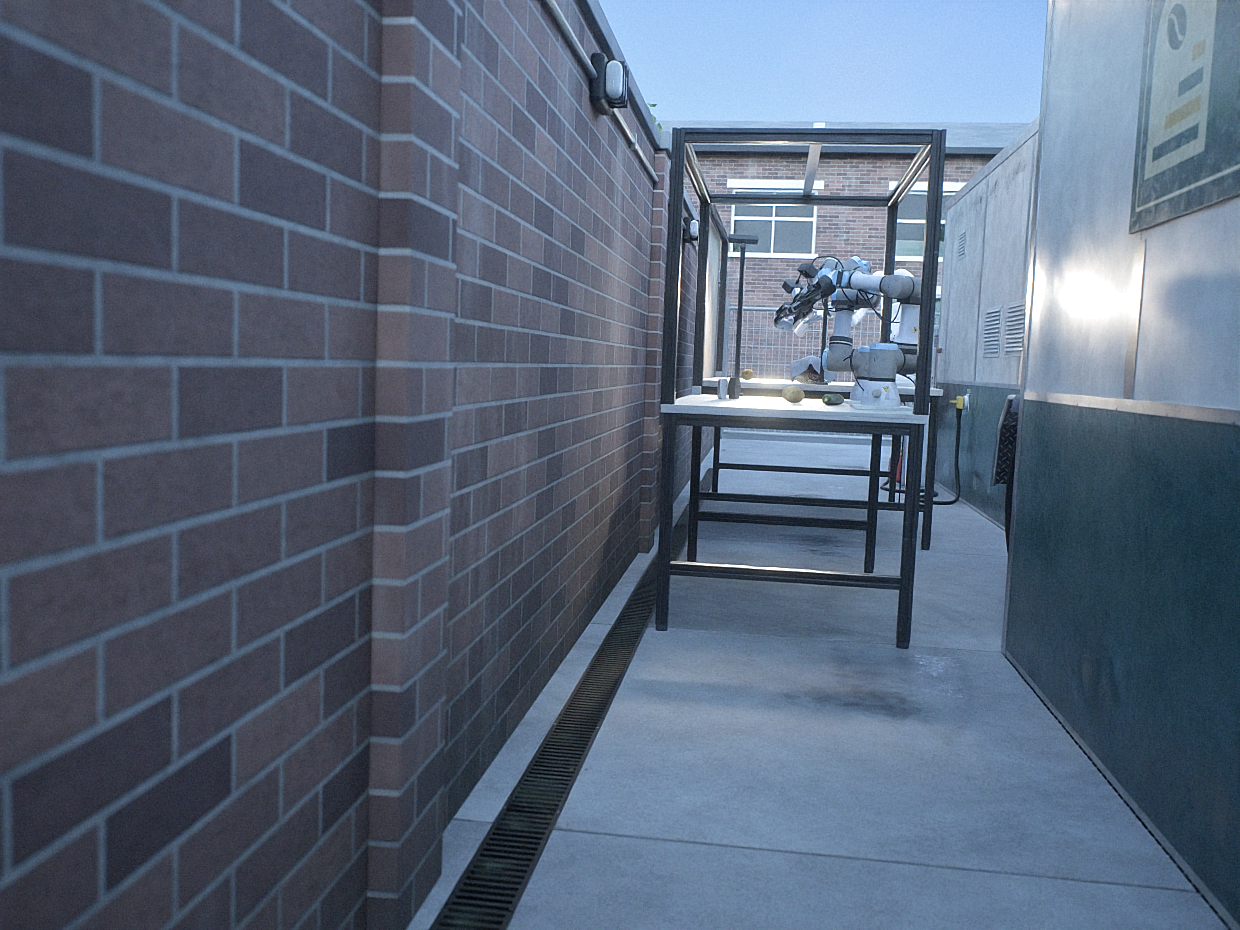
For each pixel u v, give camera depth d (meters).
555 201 2.612
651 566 4.501
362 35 1.367
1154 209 2.160
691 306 7.235
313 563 1.298
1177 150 2.051
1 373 0.753
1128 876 1.846
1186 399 1.967
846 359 4.139
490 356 2.075
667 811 2.042
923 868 1.847
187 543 1.010
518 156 2.218
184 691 1.018
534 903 1.679
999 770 2.319
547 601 2.764
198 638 1.038
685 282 6.636
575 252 2.909
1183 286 2.008
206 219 1.015
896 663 3.142
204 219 1.011
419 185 1.476
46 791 0.825
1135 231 2.269
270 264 1.148
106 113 0.856
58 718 0.834
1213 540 1.816
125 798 0.930
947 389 8.036
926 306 3.203
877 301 4.144
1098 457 2.463
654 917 1.650
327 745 1.369
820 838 1.950
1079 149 2.750
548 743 2.381
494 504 2.164
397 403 1.472
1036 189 3.168
